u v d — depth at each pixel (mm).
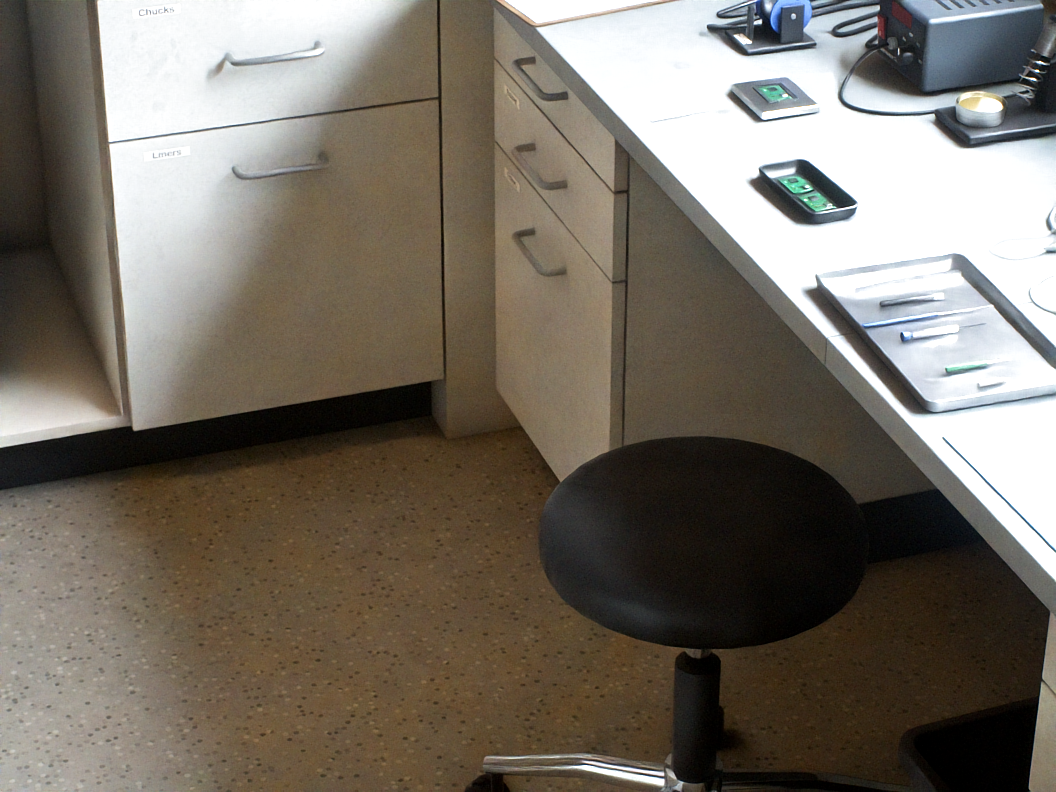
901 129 2856
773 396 3287
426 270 3612
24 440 3549
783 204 2688
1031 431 2281
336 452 3726
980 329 2444
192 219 3453
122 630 3337
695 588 2547
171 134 3389
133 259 3452
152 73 3334
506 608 3382
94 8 3287
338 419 3767
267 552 3497
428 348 3674
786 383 3284
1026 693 3220
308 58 3363
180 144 3395
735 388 3261
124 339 3515
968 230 2636
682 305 3173
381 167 3511
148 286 3478
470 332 3684
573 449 3381
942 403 2303
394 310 3625
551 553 2631
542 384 3465
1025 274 2550
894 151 2805
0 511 3586
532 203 3375
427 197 3557
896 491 3431
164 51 3325
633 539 2612
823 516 2656
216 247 3485
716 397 3257
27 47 3886
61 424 3561
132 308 3486
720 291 3182
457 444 3746
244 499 3615
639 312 3157
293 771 3083
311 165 3438
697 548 2595
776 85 2929
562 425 3410
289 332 3585
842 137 2837
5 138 3943
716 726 2797
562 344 3352
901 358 2395
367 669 3264
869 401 2367
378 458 3711
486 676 3251
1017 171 2761
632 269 3124
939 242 2612
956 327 2434
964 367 2371
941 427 2291
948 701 3205
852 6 3169
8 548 3505
